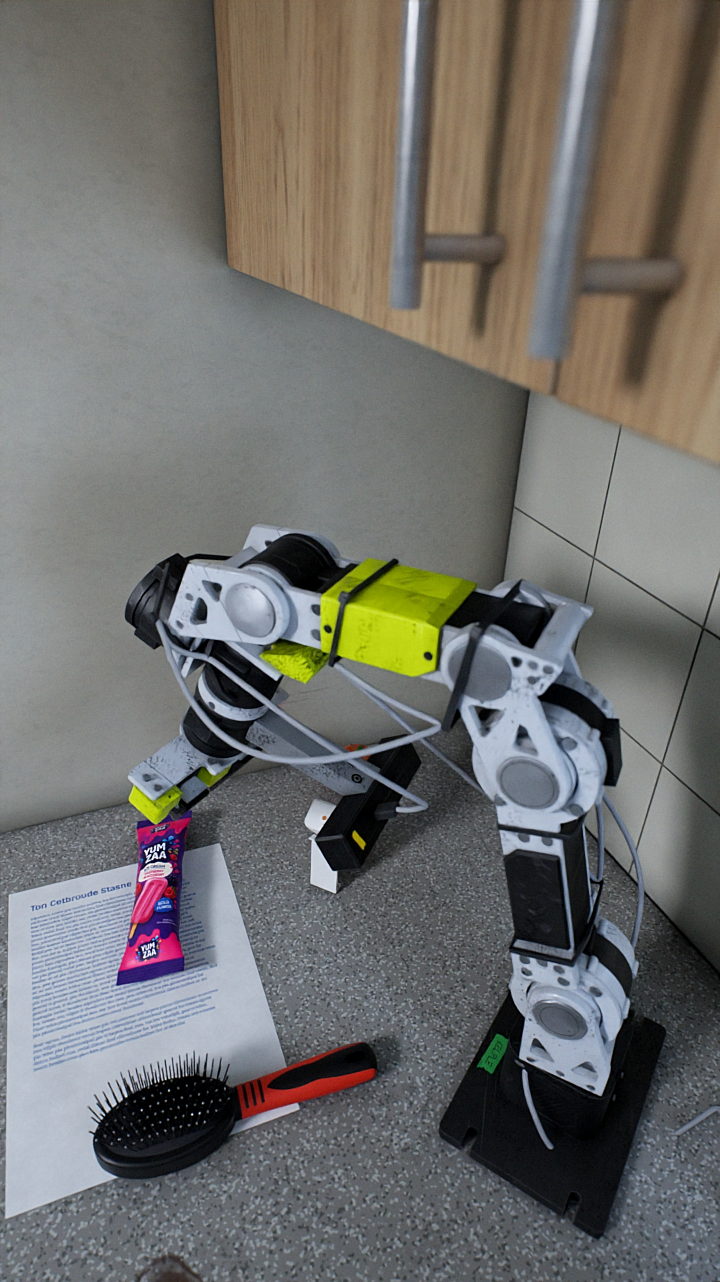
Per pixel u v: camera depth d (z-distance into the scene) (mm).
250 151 534
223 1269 506
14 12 517
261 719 571
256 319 676
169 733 856
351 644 463
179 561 532
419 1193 548
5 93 535
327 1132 581
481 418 815
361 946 723
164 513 729
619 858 818
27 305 603
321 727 941
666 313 221
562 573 821
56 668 764
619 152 227
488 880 797
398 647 448
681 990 695
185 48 563
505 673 414
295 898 768
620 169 227
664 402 228
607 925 546
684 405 221
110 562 732
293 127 454
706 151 199
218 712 554
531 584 468
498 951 724
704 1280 510
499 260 289
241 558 535
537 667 406
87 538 712
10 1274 499
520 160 269
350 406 750
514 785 447
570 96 181
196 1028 647
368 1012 666
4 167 555
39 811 839
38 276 596
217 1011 661
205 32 563
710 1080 625
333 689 919
